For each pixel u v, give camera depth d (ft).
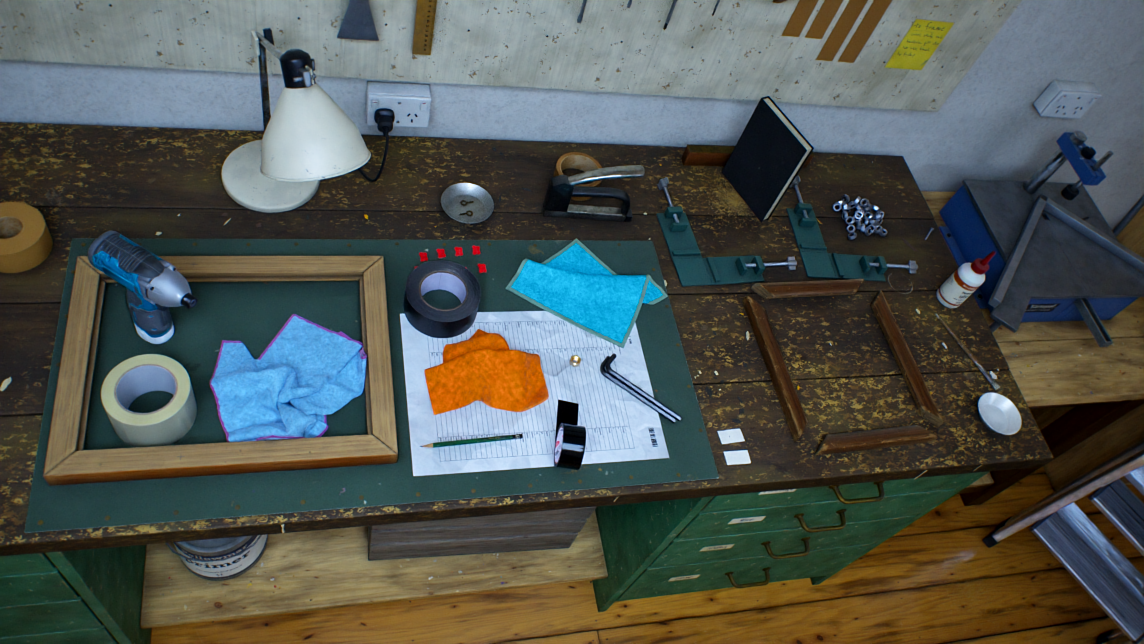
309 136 3.871
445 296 4.932
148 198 4.854
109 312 4.402
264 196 4.970
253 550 6.054
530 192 5.544
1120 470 6.787
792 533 6.114
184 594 6.064
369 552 6.334
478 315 4.909
